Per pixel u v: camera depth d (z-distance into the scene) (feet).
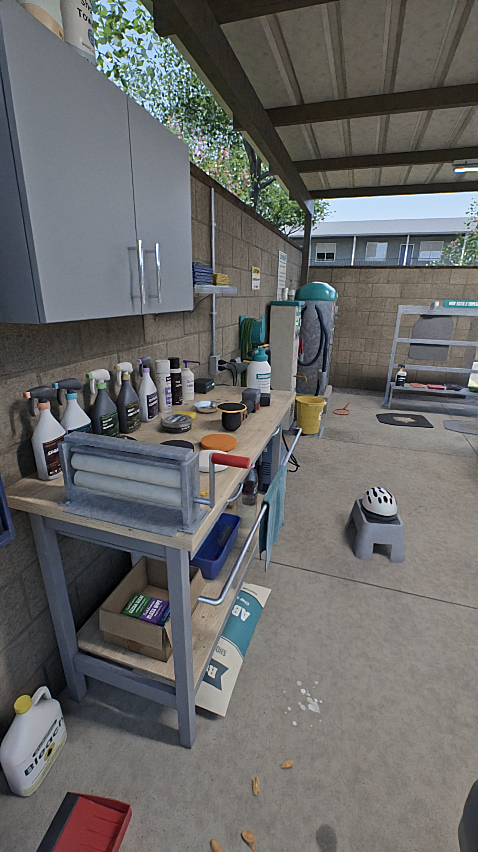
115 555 5.268
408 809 3.453
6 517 2.781
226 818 3.382
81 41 2.890
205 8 5.030
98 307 3.052
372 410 15.632
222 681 4.324
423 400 17.259
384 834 3.285
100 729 4.073
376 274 17.132
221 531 6.195
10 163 2.251
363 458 11.026
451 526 7.816
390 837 3.266
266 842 3.231
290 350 12.076
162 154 3.668
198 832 3.287
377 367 18.460
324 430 13.246
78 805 3.436
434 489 9.312
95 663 4.036
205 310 7.269
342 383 19.265
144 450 2.757
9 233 2.417
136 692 3.929
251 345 10.146
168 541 2.784
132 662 4.003
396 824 3.350
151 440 4.483
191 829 3.305
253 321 9.382
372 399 17.281
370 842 3.235
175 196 4.009
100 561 4.940
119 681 3.962
